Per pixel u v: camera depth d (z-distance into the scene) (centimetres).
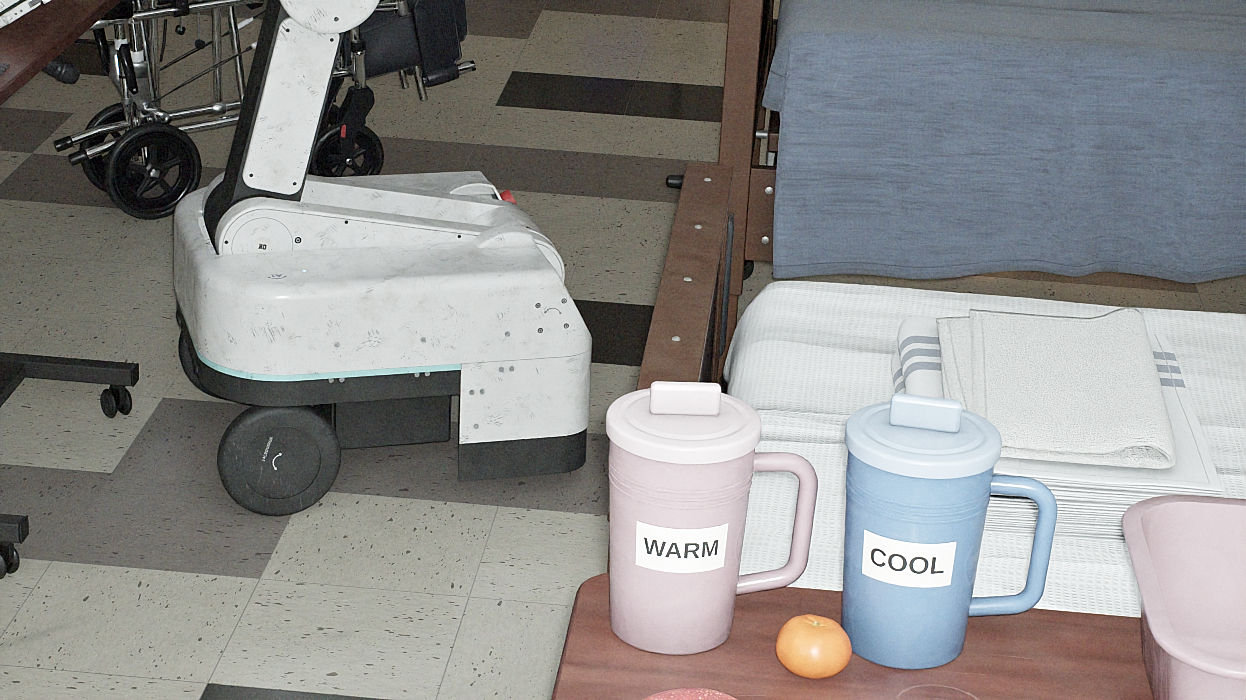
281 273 369.3
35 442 399.8
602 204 523.3
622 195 529.4
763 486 231.0
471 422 380.1
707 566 176.9
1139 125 370.0
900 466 172.5
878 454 173.2
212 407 416.1
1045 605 212.1
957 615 178.9
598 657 178.9
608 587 189.0
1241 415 252.4
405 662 340.0
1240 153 370.2
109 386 422.0
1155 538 180.8
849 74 371.7
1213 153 369.5
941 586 176.7
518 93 596.2
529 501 388.7
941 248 379.7
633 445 173.6
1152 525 180.3
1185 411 237.0
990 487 176.9
